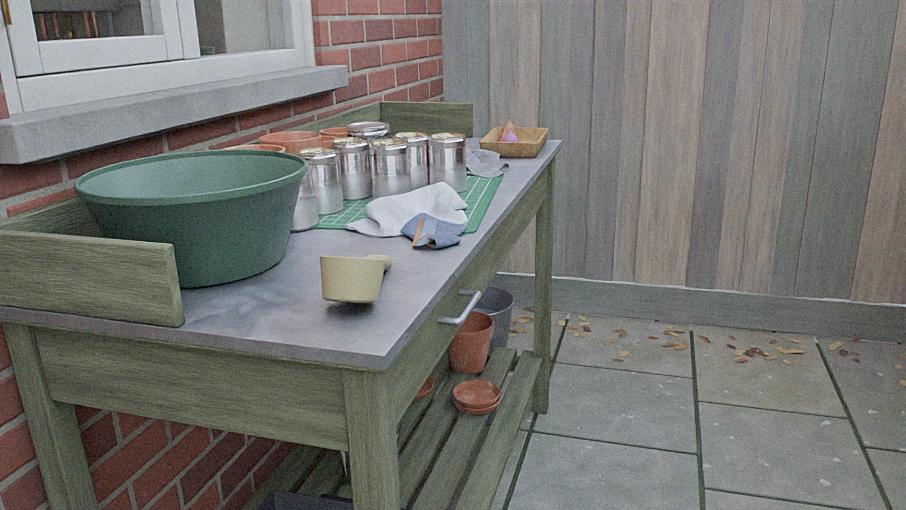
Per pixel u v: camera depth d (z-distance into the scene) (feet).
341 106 6.091
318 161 3.922
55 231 3.123
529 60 8.630
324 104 5.780
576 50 8.435
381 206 3.814
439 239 3.419
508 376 7.856
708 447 6.489
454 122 6.527
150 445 3.990
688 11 7.950
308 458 5.371
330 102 5.882
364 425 2.562
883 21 7.436
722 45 7.938
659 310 9.135
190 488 4.383
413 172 4.467
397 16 7.197
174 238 2.822
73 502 3.216
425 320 2.802
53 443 3.099
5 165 2.957
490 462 5.288
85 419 3.498
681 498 5.816
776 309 8.701
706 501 5.772
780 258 8.533
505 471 6.214
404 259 3.308
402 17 7.335
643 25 8.134
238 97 4.316
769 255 8.533
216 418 2.797
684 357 8.204
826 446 6.453
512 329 9.020
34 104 3.222
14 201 3.013
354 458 2.626
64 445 3.145
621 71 8.337
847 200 8.110
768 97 7.975
